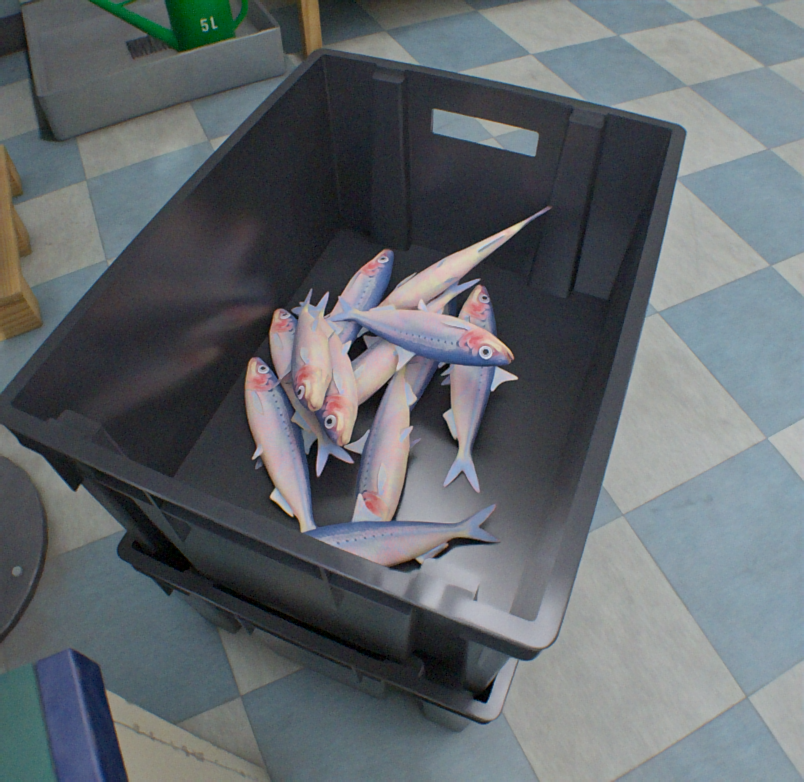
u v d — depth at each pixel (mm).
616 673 855
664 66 1726
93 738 285
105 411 573
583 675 856
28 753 280
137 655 880
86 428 462
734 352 1158
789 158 1489
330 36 1836
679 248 1311
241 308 744
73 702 293
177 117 1617
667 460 1037
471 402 725
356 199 885
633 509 991
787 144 1521
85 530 988
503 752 804
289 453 698
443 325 689
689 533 966
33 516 984
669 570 934
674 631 884
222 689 855
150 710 838
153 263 577
